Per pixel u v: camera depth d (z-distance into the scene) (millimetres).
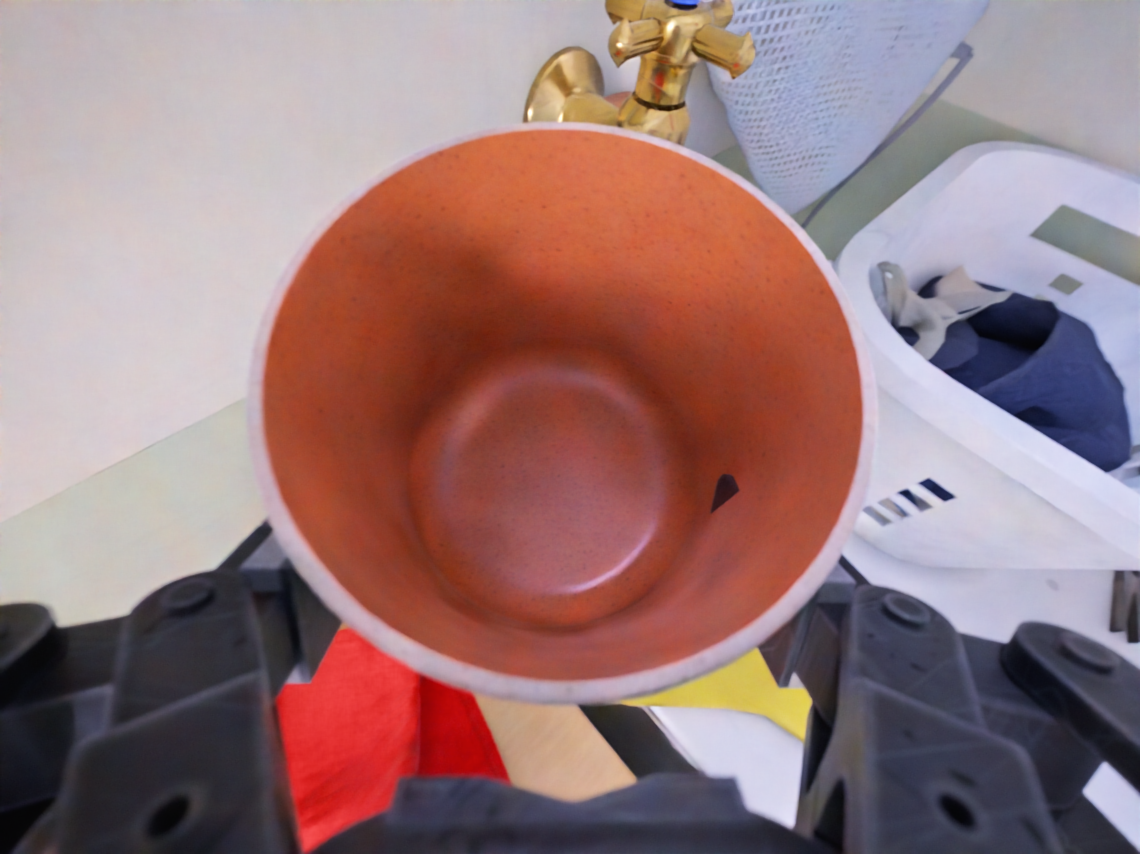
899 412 289
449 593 99
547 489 132
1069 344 310
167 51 130
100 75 124
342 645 330
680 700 320
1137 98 399
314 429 68
